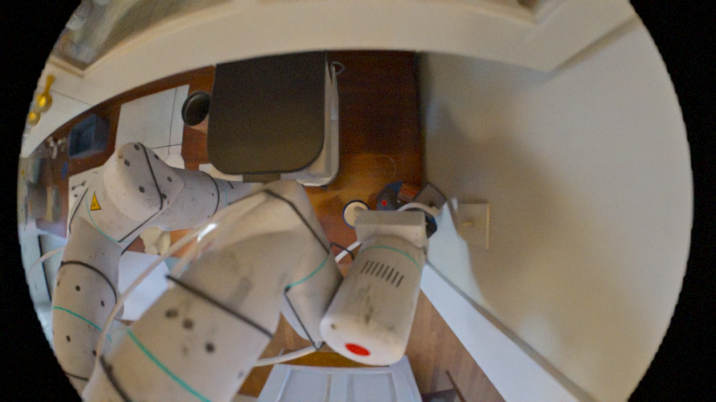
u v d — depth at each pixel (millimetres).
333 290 290
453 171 484
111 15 151
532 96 222
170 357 114
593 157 147
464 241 433
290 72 337
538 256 226
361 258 308
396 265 285
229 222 200
